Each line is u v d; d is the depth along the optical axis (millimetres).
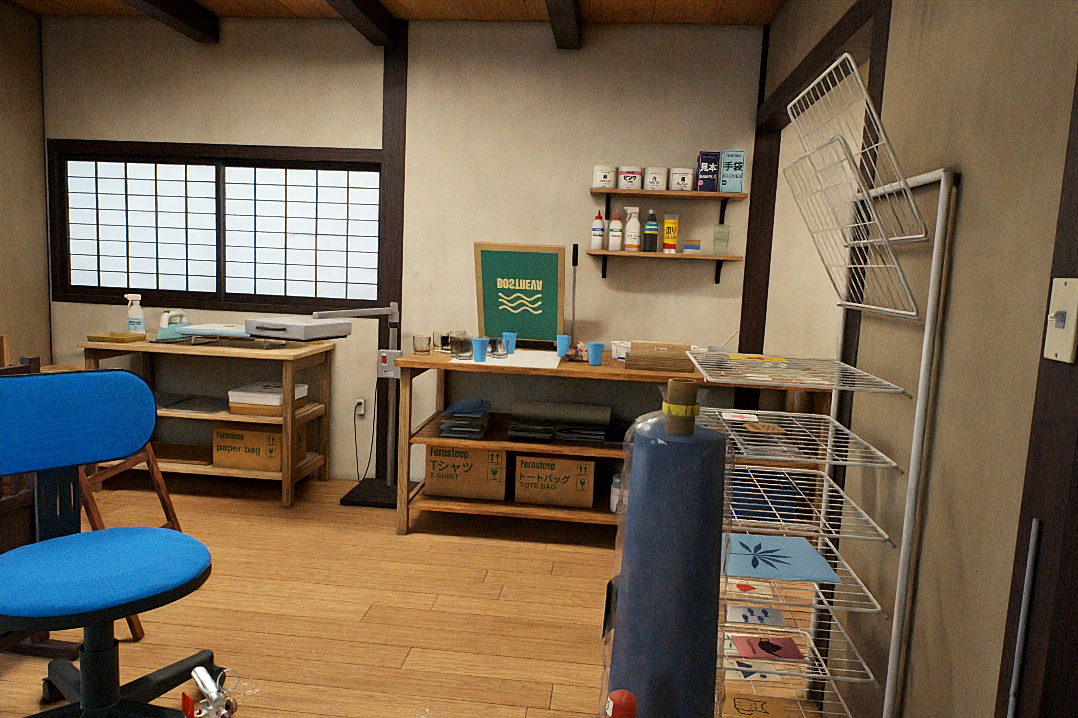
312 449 4306
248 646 2450
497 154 4006
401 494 3459
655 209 3955
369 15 3560
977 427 1384
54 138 4248
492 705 2186
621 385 4082
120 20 4130
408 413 3411
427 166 4051
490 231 4057
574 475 3535
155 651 2394
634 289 4014
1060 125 1177
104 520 3501
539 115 3960
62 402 1944
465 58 3964
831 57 2513
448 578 3039
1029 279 1239
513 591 2946
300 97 4078
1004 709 1229
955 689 1410
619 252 3801
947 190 1516
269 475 3795
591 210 3989
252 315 4250
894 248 1849
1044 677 1127
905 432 1715
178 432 4379
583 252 4019
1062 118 1172
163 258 4300
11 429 1864
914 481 1590
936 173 1550
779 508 3414
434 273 4115
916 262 1709
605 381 4088
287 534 3431
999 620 1271
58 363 4406
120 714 1847
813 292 3922
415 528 3580
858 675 1926
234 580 2932
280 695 2187
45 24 4176
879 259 1949
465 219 4063
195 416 3795
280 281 4297
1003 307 1317
